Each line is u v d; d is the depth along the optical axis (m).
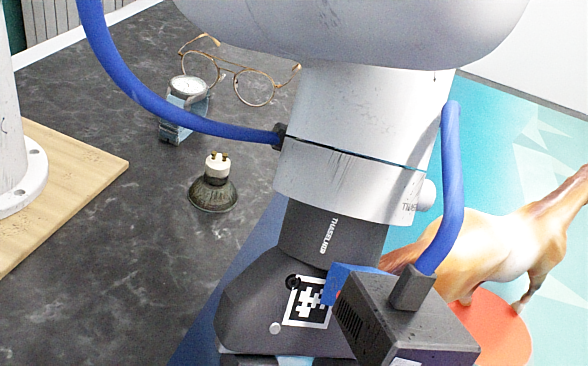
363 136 0.216
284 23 0.163
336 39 0.155
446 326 0.186
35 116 0.511
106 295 0.369
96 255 0.395
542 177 0.640
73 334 0.340
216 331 0.243
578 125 0.791
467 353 0.180
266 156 0.546
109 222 0.424
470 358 0.182
